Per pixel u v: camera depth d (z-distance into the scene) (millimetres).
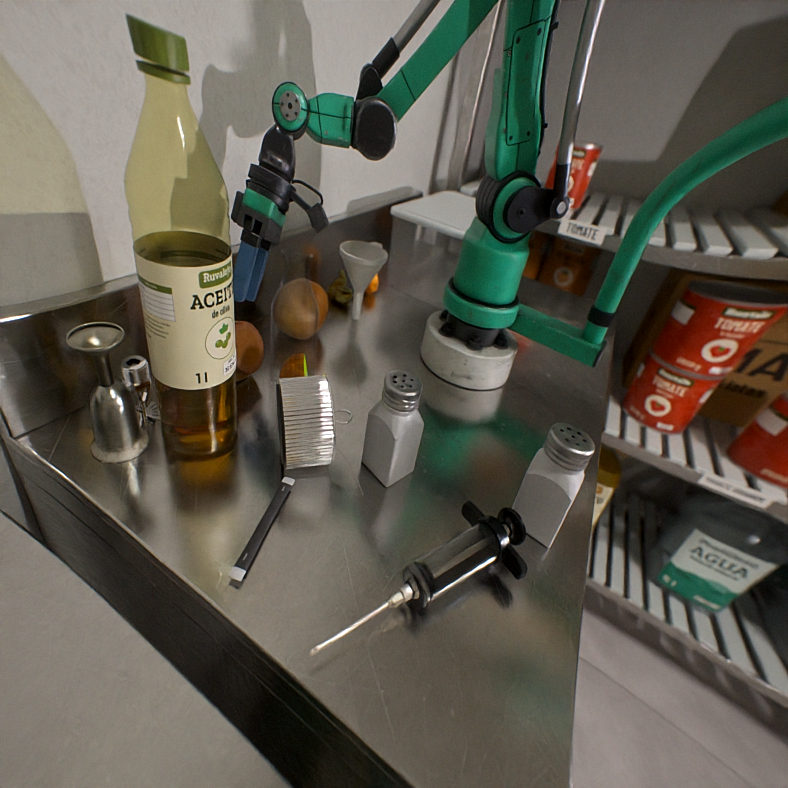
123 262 477
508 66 475
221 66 507
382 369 625
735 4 1210
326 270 810
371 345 675
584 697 1257
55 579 326
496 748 286
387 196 985
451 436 529
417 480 461
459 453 507
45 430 435
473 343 602
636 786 1142
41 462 407
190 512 386
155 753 259
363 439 498
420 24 497
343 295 759
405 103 501
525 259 567
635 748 1198
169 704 276
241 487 416
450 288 608
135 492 394
